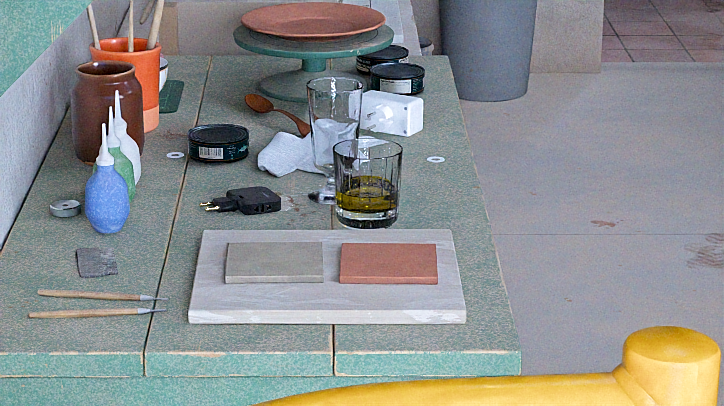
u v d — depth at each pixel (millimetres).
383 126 2660
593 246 4844
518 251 4806
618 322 4359
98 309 2030
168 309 2050
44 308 2051
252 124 2727
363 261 2117
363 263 2111
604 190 5278
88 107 2498
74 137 2536
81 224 2312
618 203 5171
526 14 6074
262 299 2031
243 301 2025
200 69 3022
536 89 6291
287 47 2796
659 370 1491
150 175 2498
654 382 1496
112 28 3437
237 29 2902
